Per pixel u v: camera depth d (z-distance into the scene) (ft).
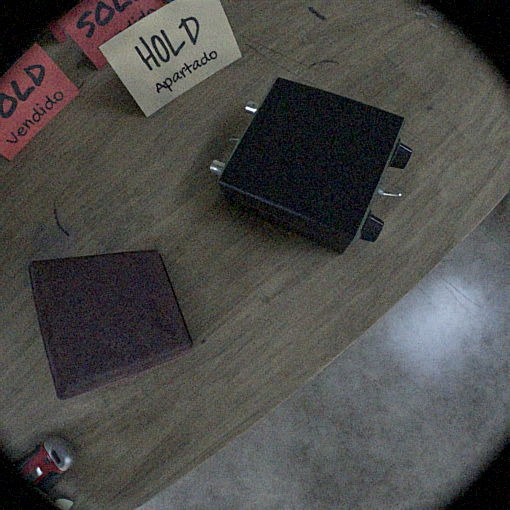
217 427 0.604
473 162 0.650
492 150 0.649
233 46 0.790
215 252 0.694
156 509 3.188
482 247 3.334
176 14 0.667
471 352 3.095
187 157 0.766
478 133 0.665
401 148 0.583
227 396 0.616
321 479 3.035
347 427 3.130
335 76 0.760
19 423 0.669
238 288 0.666
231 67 0.818
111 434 0.631
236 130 0.763
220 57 0.796
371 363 3.249
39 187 0.827
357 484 2.964
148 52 0.702
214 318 0.659
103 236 0.750
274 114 0.605
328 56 0.780
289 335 0.627
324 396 3.244
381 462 2.982
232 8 0.886
